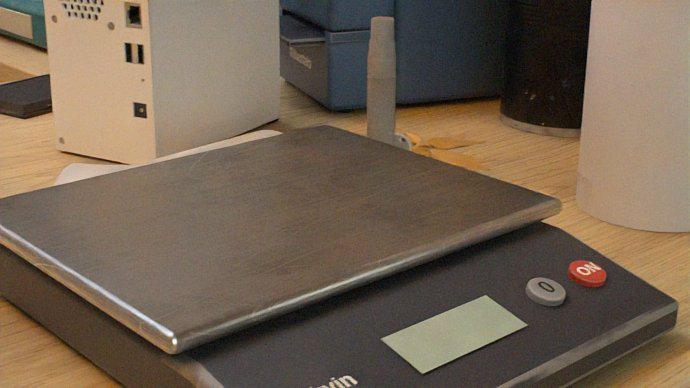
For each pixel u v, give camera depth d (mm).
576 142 783
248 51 777
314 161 575
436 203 513
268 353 396
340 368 395
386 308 434
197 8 715
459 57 869
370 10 827
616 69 598
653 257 576
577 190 653
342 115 849
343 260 445
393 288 448
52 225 481
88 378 445
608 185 619
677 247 590
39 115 841
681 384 446
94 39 701
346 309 428
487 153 755
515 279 469
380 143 608
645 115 593
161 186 533
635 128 598
